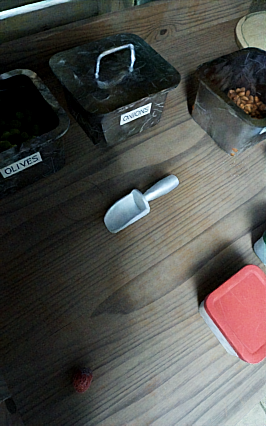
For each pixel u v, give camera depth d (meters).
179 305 0.369
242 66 0.502
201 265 0.397
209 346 0.348
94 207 0.426
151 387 0.323
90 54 0.427
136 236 0.410
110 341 0.343
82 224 0.412
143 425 0.305
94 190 0.440
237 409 0.318
